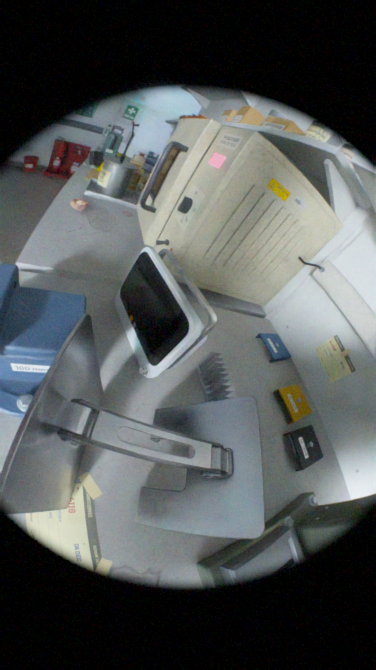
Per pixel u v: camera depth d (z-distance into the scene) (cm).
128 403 26.4
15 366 16.0
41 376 18.6
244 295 57.6
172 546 17.2
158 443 25.0
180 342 24.2
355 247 41.7
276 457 32.6
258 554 15.4
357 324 38.6
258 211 36.2
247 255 45.1
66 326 18.1
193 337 23.5
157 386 30.3
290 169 29.1
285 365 52.9
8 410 16.8
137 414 26.1
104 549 14.1
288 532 18.4
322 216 39.2
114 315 34.2
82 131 222.0
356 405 39.6
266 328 59.9
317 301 51.3
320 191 48.8
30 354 15.3
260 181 30.8
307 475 33.1
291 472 31.9
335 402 44.4
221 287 52.6
